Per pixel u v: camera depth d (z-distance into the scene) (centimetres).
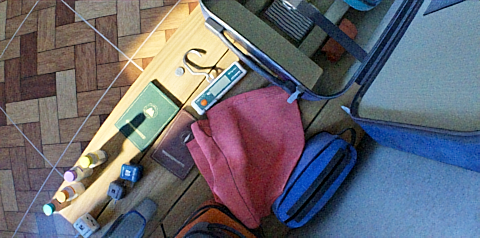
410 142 35.2
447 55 34.6
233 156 62.8
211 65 66.6
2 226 114.2
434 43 39.7
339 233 49.6
